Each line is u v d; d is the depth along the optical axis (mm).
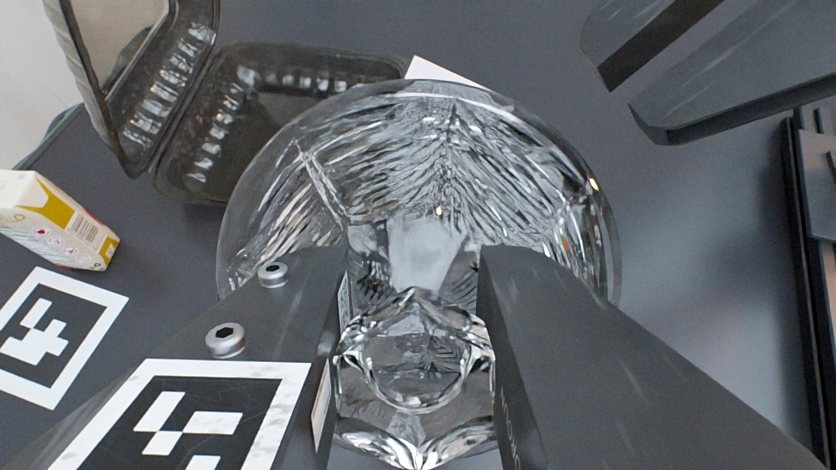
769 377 356
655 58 535
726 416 59
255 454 53
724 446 55
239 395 62
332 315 85
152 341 364
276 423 57
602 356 70
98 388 346
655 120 128
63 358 356
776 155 466
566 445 55
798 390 352
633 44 137
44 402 340
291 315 79
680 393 63
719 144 472
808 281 383
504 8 578
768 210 433
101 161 451
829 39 108
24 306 376
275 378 65
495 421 86
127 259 399
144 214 422
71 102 483
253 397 61
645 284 394
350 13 569
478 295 108
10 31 408
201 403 60
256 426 57
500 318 81
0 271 392
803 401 348
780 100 130
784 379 356
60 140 463
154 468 52
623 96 504
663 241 415
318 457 72
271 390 62
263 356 69
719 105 120
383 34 550
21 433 330
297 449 59
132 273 392
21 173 314
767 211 432
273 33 548
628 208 432
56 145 460
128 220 418
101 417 58
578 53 538
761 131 482
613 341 73
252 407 60
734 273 400
